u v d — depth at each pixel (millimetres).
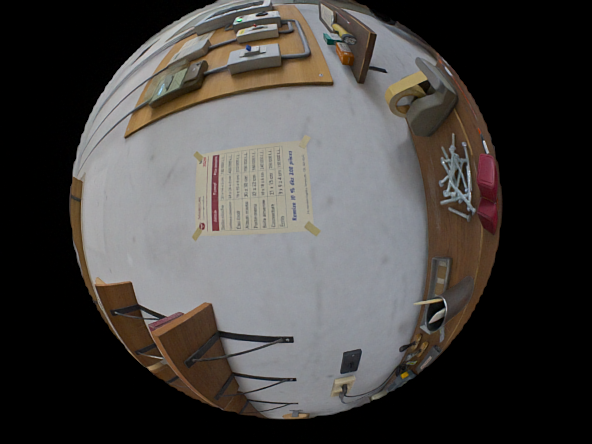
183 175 485
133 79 667
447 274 258
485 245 135
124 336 233
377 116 459
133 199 497
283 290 425
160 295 448
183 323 285
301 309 415
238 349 409
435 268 328
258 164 467
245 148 475
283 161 462
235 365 400
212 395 196
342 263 422
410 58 489
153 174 498
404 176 433
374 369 354
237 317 424
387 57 492
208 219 461
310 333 403
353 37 320
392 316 387
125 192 507
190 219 466
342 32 332
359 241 425
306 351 395
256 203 455
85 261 521
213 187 470
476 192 181
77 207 511
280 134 473
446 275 259
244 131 484
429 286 324
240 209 457
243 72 497
